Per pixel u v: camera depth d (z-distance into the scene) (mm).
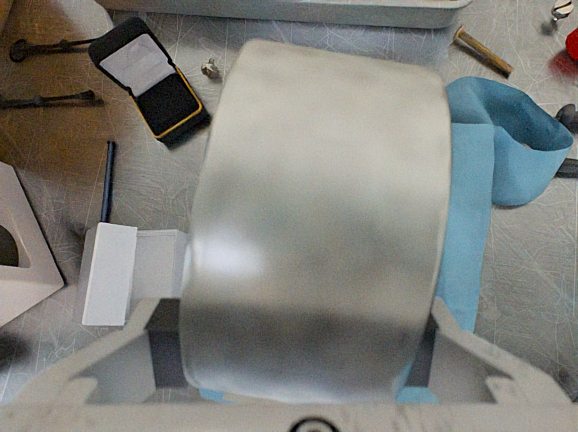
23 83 458
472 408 66
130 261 346
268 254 80
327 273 80
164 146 413
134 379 97
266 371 91
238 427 61
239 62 93
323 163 81
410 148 83
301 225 79
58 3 477
